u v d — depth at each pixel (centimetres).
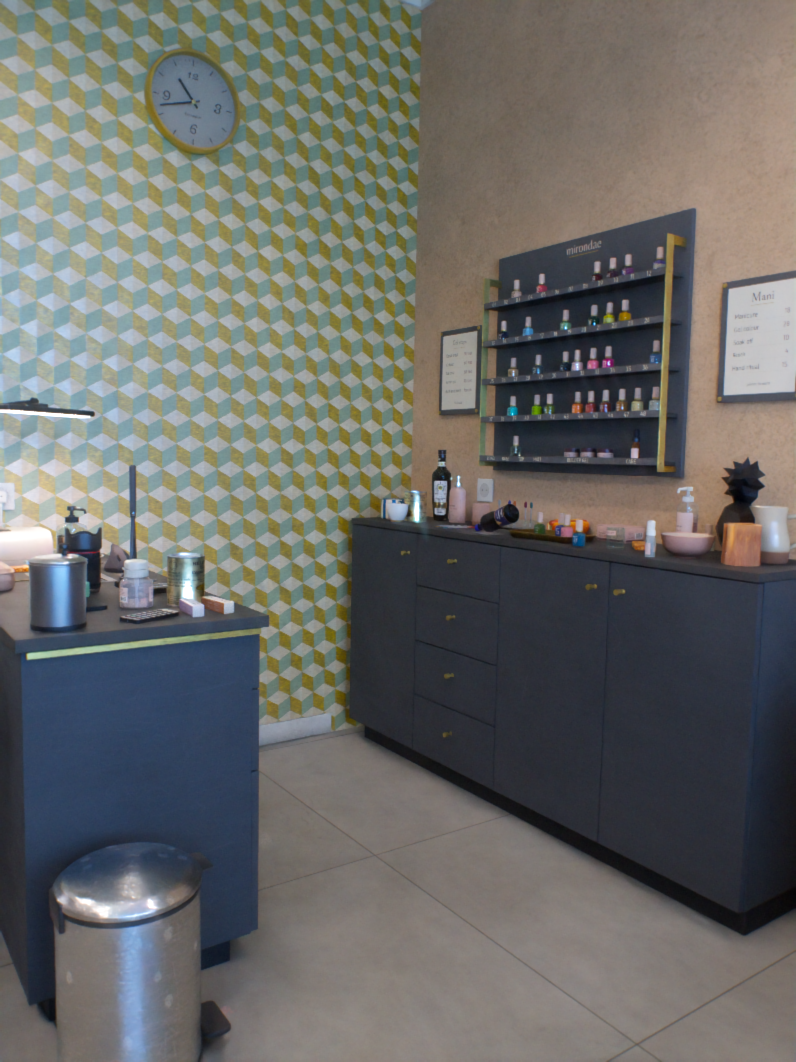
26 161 254.0
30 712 151.5
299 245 308.5
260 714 314.9
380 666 306.4
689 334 233.8
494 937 192.1
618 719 215.6
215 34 284.1
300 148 305.6
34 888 154.3
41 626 155.4
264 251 300.8
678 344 235.8
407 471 344.6
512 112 290.1
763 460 217.4
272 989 171.6
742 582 185.4
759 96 214.8
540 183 280.2
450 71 317.0
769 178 213.4
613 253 253.8
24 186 254.3
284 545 315.0
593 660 222.0
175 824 169.2
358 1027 160.6
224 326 294.6
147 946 135.2
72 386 267.1
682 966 182.1
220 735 173.3
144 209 275.4
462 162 313.0
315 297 314.0
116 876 139.8
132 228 273.7
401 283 335.5
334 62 310.5
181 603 178.2
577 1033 160.0
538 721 239.7
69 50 258.2
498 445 299.1
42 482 264.3
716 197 226.1
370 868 223.4
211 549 298.5
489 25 298.3
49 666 152.8
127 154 270.9
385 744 316.1
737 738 187.5
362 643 316.0
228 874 176.9
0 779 172.3
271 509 310.7
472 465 313.7
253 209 297.1
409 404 342.4
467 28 308.2
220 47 285.4
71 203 262.4
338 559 329.0
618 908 205.6
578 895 211.5
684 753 199.3
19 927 160.7
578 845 236.4
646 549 209.8
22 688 150.4
